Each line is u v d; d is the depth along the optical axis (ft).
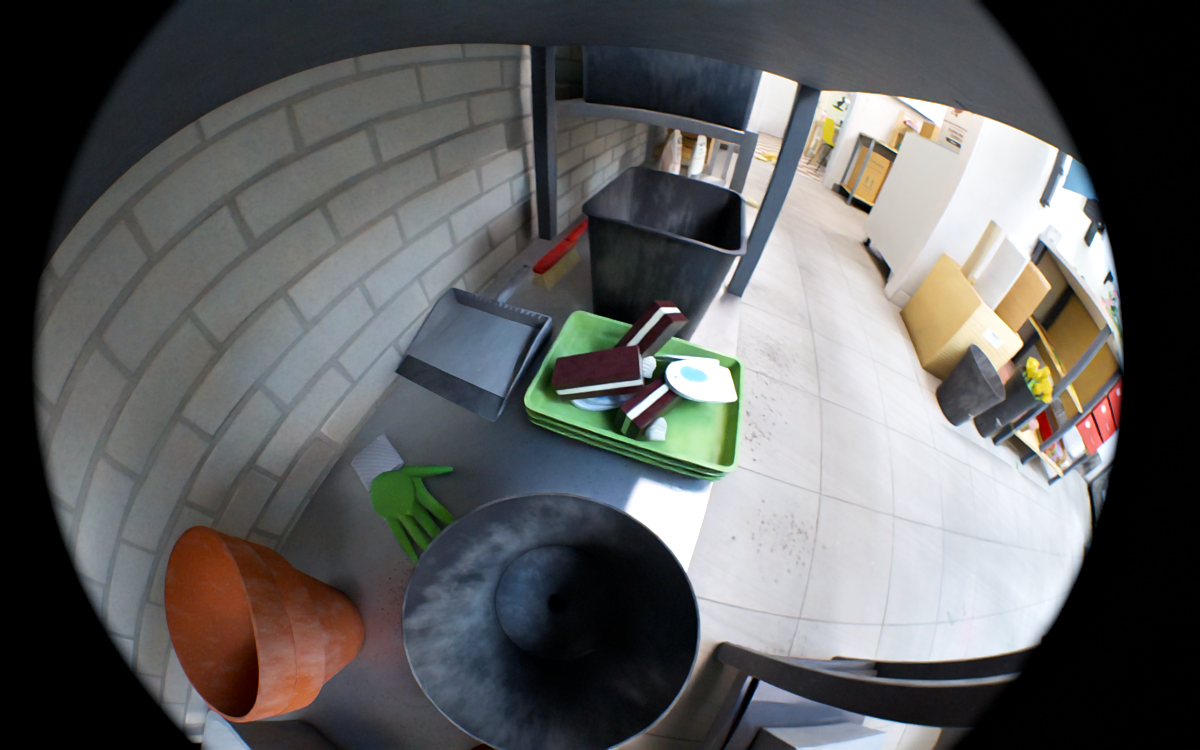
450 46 1.045
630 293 1.689
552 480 1.403
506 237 2.475
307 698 0.317
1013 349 1.381
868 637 1.010
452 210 1.774
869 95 4.480
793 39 0.358
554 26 0.724
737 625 1.319
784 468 1.984
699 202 1.933
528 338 1.944
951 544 1.222
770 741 0.477
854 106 5.096
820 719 0.518
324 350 1.261
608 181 4.190
